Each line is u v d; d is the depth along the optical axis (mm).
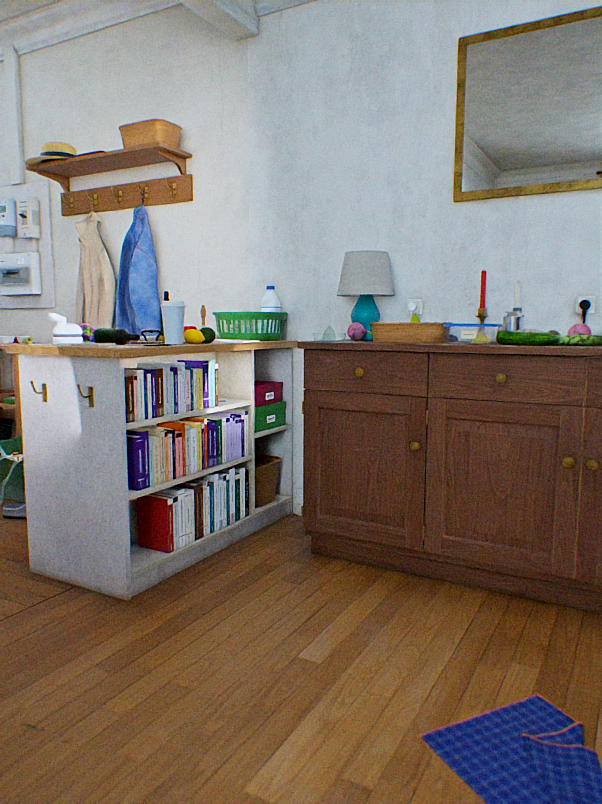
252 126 2907
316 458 2393
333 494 2375
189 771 1281
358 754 1333
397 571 2319
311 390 2372
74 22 3334
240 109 2929
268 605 2036
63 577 2213
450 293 2535
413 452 2195
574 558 1988
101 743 1365
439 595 2115
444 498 2162
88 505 2107
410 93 2528
